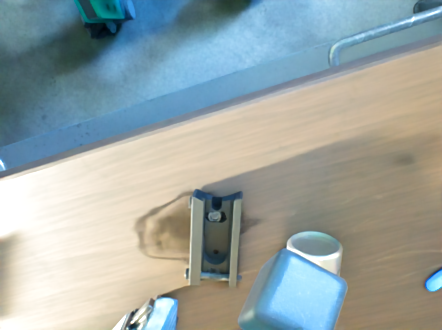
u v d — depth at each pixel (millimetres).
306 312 135
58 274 429
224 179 391
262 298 135
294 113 371
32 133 1339
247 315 140
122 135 408
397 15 1185
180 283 424
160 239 411
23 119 1329
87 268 425
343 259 407
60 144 1132
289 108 370
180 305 431
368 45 1021
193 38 1233
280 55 1233
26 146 1139
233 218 379
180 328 438
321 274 141
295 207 395
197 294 426
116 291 431
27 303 440
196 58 1248
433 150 373
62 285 432
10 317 446
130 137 388
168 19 1222
